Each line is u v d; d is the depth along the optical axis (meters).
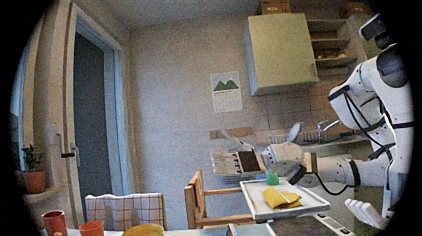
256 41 1.517
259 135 1.805
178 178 1.832
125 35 1.867
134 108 1.899
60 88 0.967
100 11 1.402
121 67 1.781
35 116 0.878
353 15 1.502
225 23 1.895
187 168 1.833
